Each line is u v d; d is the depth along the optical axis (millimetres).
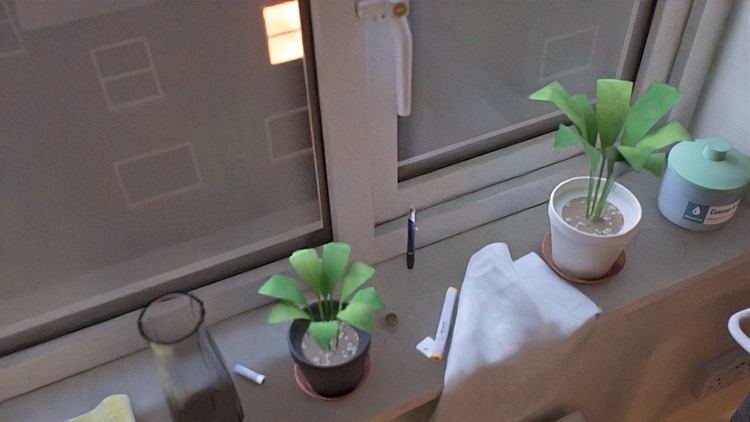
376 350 903
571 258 948
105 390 871
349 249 796
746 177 984
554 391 1041
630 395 1281
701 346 1280
